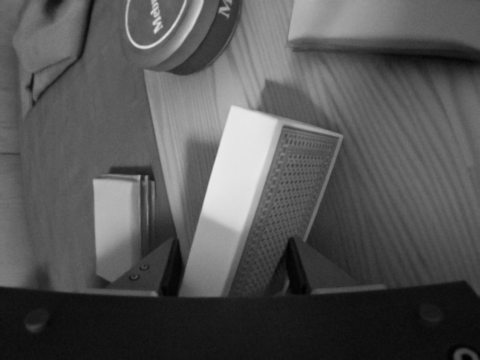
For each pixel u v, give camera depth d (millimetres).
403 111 128
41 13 292
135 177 217
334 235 147
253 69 175
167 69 183
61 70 320
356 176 141
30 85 366
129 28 191
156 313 71
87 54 296
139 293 96
